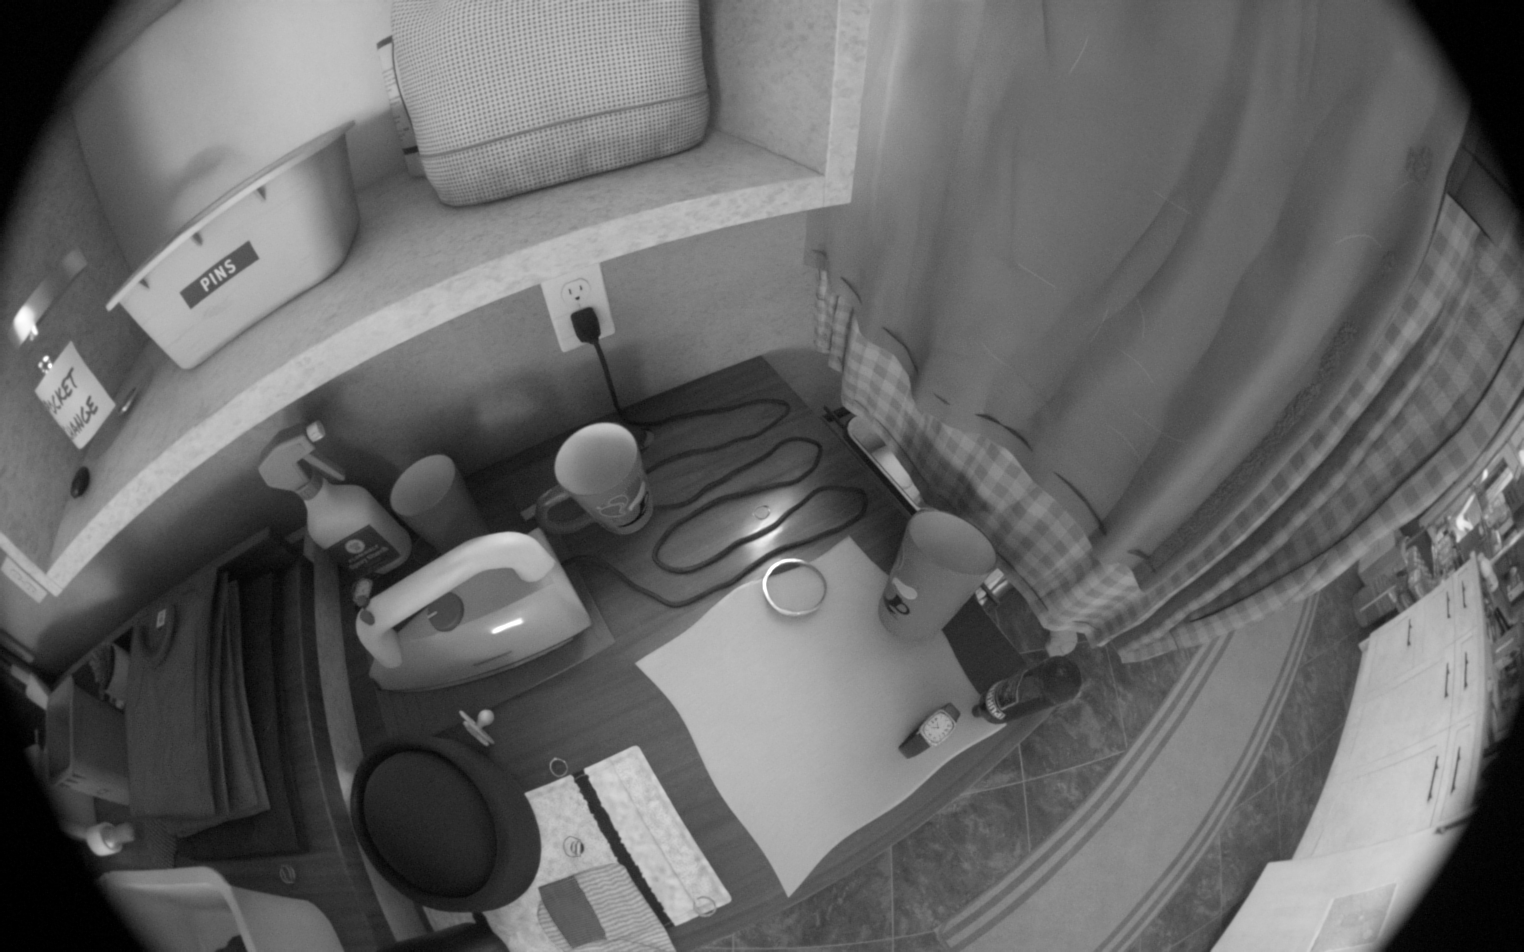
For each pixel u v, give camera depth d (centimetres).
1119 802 94.4
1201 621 26.3
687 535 54.2
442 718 38.4
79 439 7.3
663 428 64.1
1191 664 119.4
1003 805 100.9
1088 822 92.6
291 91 17.5
